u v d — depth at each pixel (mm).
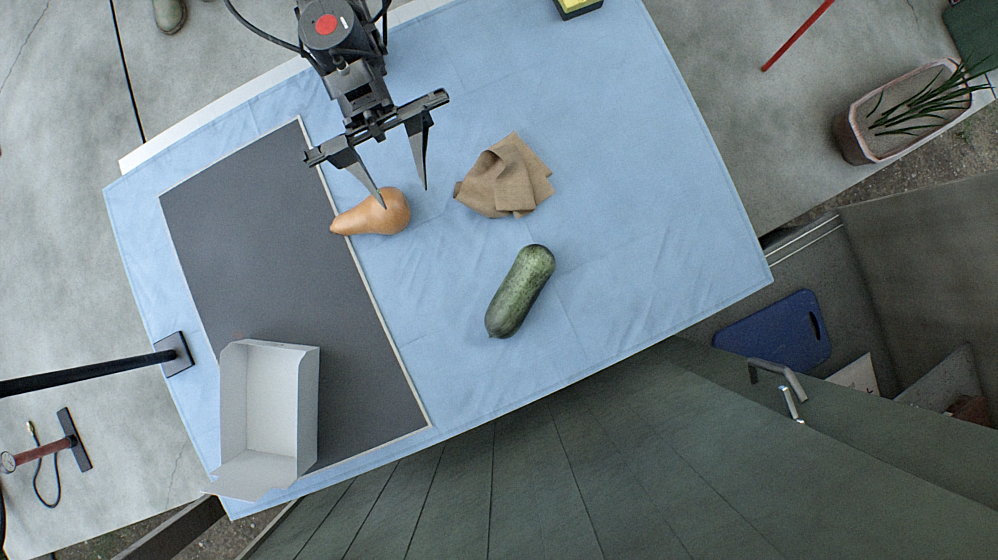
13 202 1731
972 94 1592
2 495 1659
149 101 1747
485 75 953
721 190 948
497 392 933
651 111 952
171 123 1744
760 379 824
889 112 1519
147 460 1700
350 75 594
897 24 1773
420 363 934
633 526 524
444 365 934
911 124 1610
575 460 791
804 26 1490
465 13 957
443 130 949
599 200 946
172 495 1696
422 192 945
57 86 1749
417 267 940
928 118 1612
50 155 1738
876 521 330
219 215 938
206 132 947
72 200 1732
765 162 1748
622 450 738
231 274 934
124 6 1761
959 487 337
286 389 927
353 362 930
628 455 711
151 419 1706
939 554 257
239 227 938
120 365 746
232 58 1753
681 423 732
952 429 412
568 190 946
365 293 935
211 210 938
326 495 1238
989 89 1769
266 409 925
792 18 1769
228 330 931
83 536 1683
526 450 947
